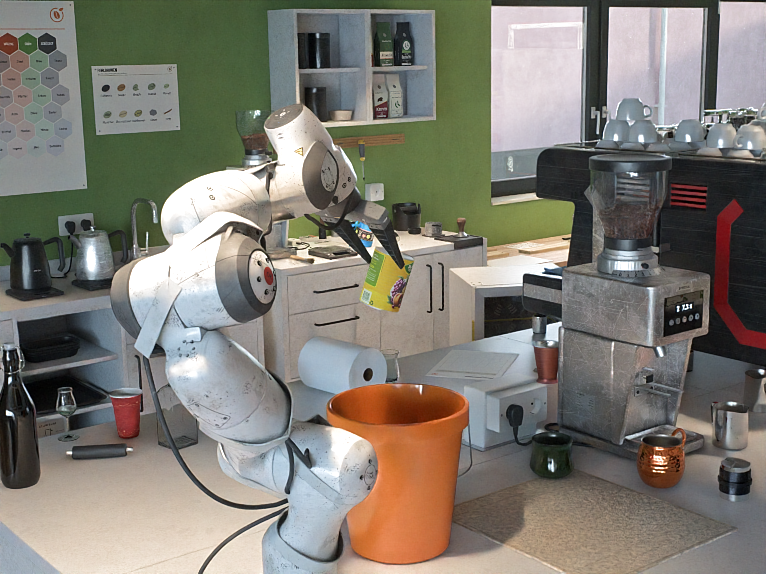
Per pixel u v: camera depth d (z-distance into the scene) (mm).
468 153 6294
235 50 5318
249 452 1541
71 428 5048
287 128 1800
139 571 2076
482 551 2131
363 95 5559
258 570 2070
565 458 2450
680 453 2392
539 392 2694
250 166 5134
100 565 2104
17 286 4446
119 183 5066
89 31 4879
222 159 5363
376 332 5312
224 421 1479
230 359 1448
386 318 5336
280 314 4989
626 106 3441
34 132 4792
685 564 2063
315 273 5050
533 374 3277
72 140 4897
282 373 5045
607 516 2268
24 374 4347
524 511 2300
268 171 1782
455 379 3242
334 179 1819
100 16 4899
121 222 5100
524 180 6761
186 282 1425
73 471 2581
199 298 1422
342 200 1911
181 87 5179
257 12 5359
